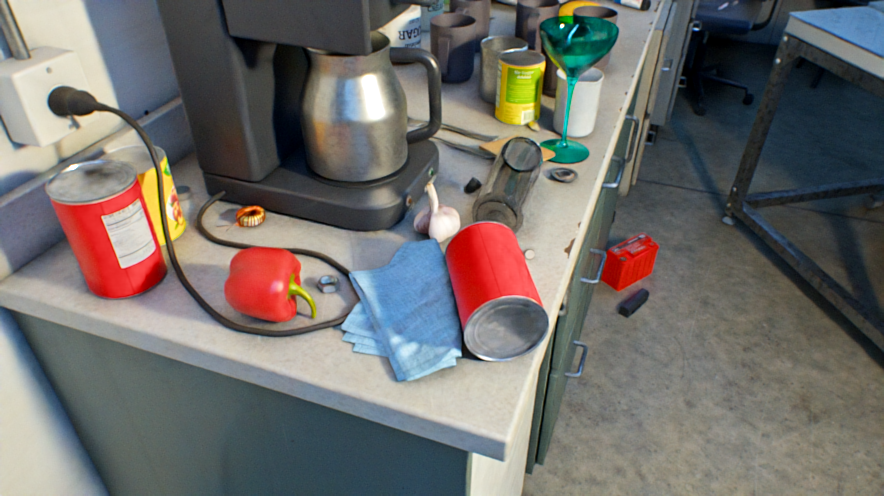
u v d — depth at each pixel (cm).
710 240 238.4
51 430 86.6
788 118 323.7
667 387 180.9
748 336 197.8
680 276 221.1
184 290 71.6
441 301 68.1
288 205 82.0
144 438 83.6
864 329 188.7
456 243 67.8
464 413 58.3
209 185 85.0
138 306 69.4
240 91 74.7
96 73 80.9
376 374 61.9
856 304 193.3
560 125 102.1
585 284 152.5
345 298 70.8
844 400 178.2
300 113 79.7
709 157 290.2
